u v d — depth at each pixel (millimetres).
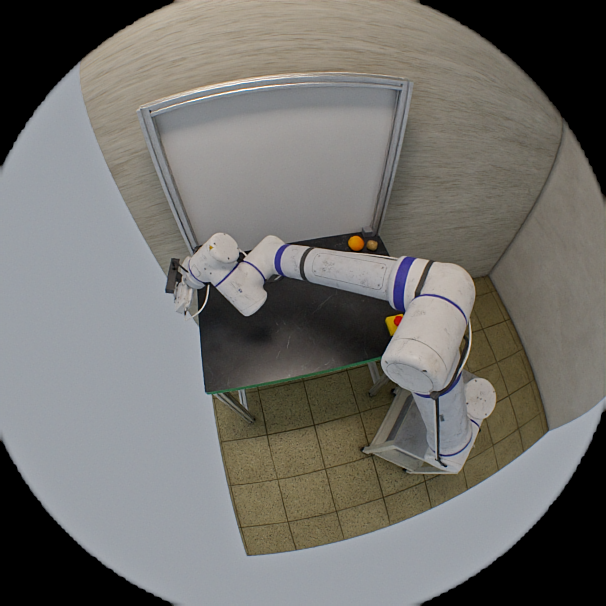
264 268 892
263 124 803
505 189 1363
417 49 647
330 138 894
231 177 956
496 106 848
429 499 1441
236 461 1634
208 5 408
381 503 1464
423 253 1793
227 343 1081
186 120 720
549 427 1527
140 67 551
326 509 1466
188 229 1062
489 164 1182
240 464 1624
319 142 902
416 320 509
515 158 1141
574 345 1310
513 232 1791
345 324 1113
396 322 1024
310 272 788
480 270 2199
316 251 791
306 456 1651
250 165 931
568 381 1359
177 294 950
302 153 931
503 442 1570
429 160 1141
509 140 1029
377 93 752
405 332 506
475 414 827
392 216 1437
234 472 1596
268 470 1606
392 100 778
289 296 1180
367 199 1179
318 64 709
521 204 1506
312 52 665
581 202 998
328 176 1041
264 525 1412
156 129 700
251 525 1410
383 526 1376
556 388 1504
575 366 1287
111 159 806
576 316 1281
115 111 654
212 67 647
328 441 1697
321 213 1204
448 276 542
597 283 1006
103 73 495
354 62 711
